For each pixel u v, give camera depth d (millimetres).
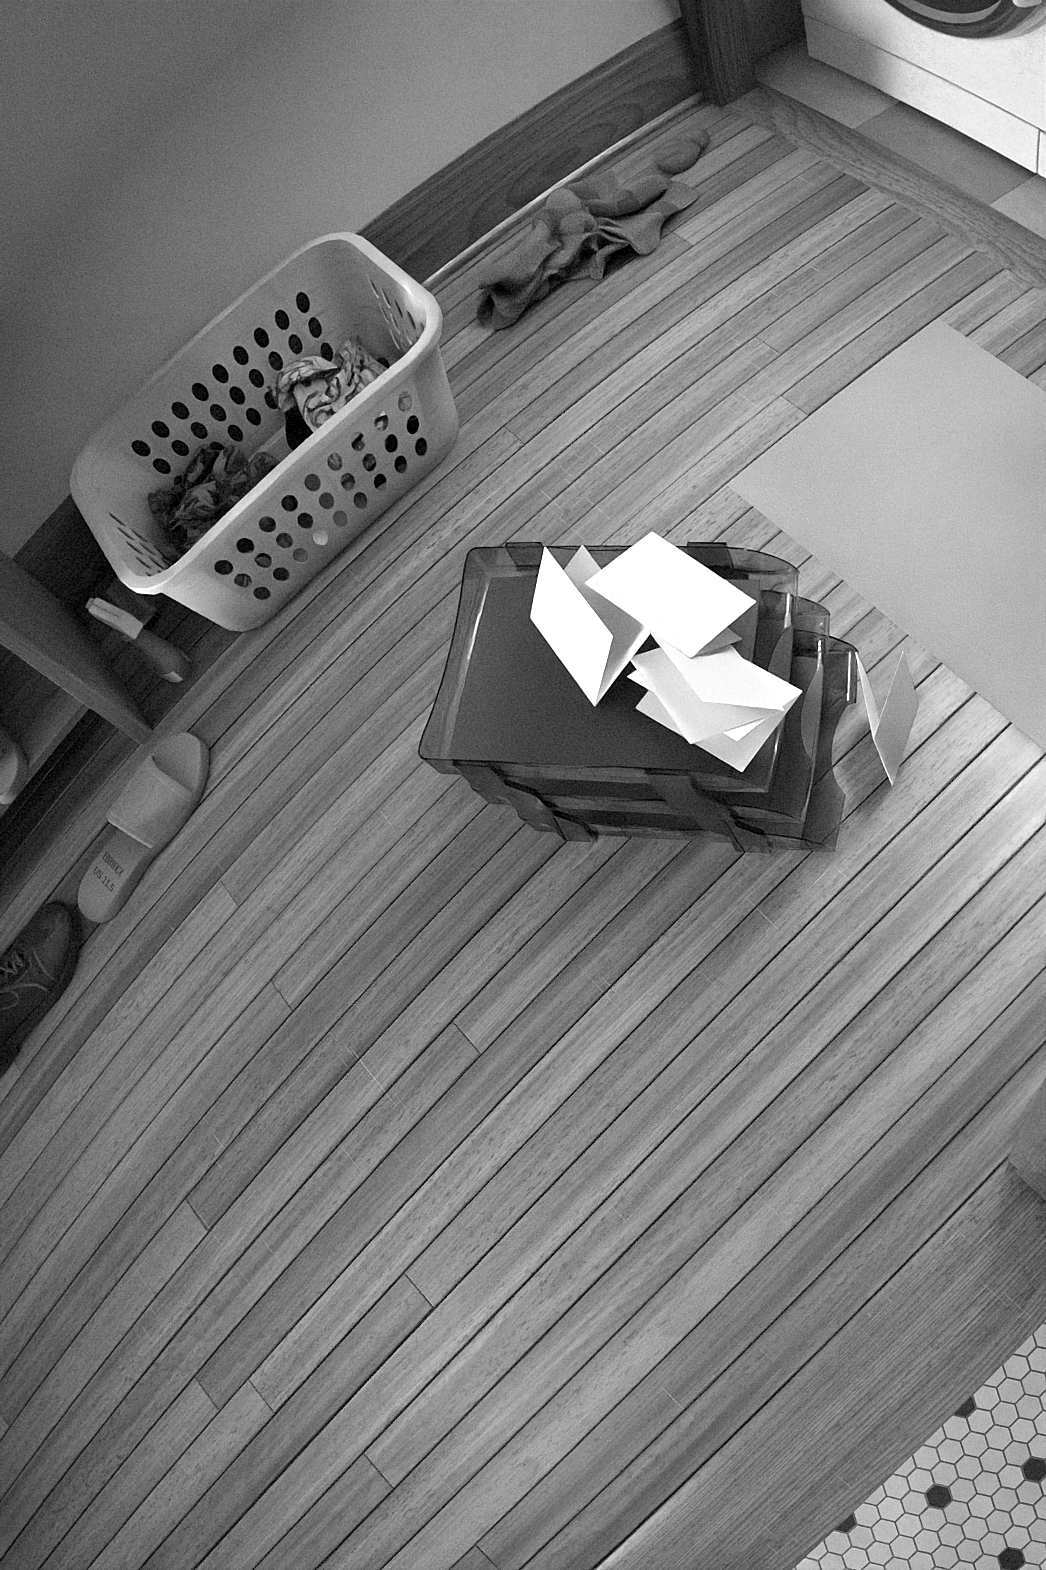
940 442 1572
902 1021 1380
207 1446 1238
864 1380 1275
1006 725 1469
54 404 1252
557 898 1416
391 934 1405
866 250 1669
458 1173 1334
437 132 1455
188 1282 1291
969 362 1608
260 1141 1339
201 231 1260
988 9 1379
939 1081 1363
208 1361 1266
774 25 1766
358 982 1390
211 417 1478
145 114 1041
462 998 1386
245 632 1517
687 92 1747
